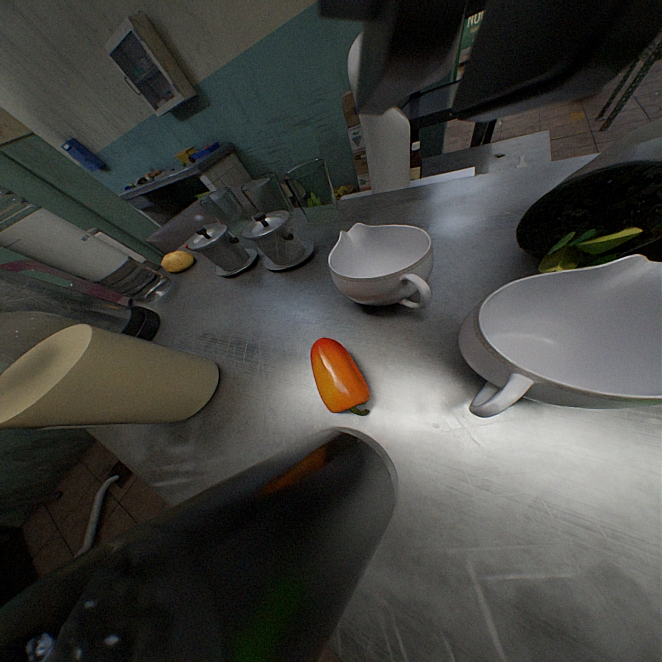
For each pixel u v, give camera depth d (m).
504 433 0.129
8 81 2.273
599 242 0.135
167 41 1.645
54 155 0.979
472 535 0.109
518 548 0.103
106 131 2.530
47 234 0.267
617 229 0.138
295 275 0.299
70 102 2.311
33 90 2.294
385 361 0.180
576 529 0.100
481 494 0.117
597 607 0.088
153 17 1.543
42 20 1.724
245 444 0.177
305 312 0.248
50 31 1.777
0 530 1.110
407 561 0.111
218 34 1.538
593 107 1.766
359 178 2.084
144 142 2.535
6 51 2.006
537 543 0.102
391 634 0.100
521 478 0.116
